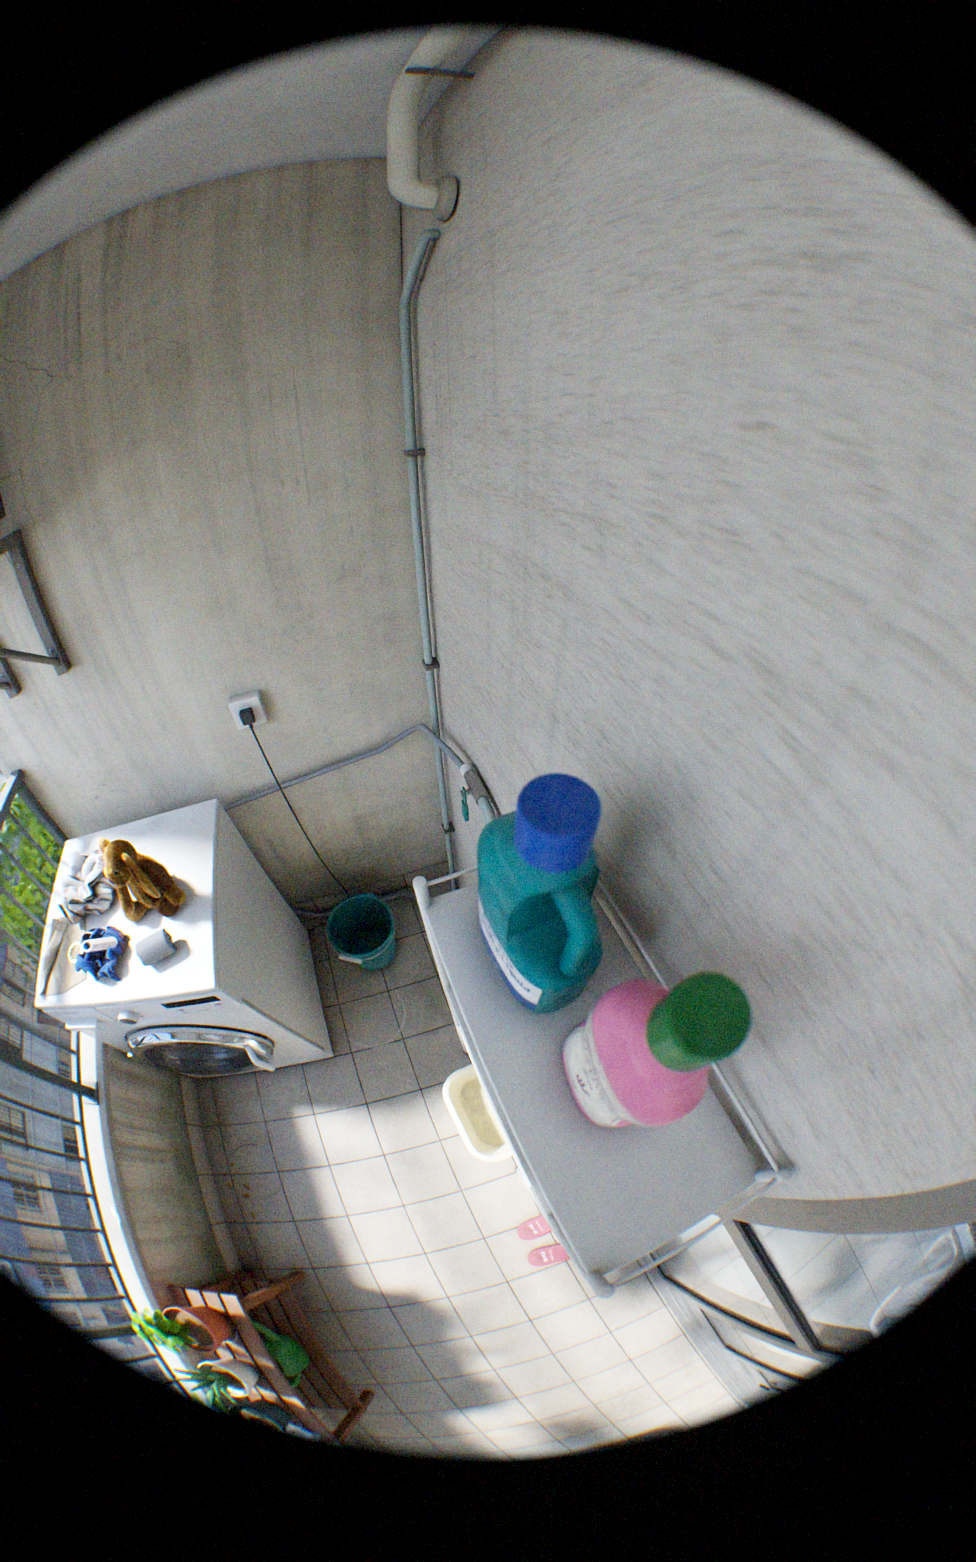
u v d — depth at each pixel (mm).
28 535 521
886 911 158
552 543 417
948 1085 85
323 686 1096
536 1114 317
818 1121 184
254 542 805
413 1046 1294
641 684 349
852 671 166
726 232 96
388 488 848
